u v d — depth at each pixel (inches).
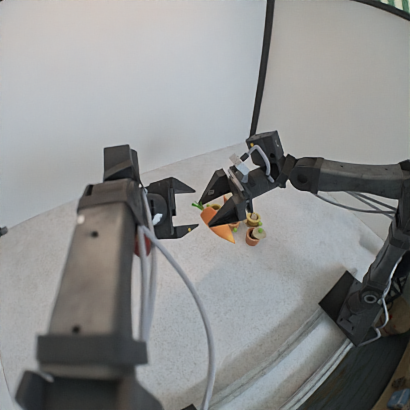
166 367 17.07
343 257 26.02
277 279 24.08
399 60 14.11
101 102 26.23
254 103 42.24
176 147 39.45
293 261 25.87
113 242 6.70
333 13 18.32
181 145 39.78
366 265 24.79
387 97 19.15
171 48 25.99
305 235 28.98
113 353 3.72
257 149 15.31
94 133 28.70
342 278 22.19
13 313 18.52
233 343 18.90
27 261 24.22
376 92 20.38
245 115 43.42
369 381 34.47
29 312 19.15
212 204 31.17
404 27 9.59
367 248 26.96
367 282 15.59
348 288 21.14
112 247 6.54
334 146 31.28
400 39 11.70
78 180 32.00
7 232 27.38
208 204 31.17
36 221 29.72
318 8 19.75
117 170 11.19
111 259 6.17
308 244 27.81
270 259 26.15
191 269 25.10
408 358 29.24
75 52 19.39
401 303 43.95
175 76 29.64
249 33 29.72
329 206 33.65
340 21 18.38
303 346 18.13
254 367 16.87
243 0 24.18
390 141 21.74
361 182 11.85
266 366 16.29
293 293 22.67
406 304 41.99
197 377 16.47
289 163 16.49
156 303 21.88
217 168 40.49
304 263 25.60
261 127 45.11
